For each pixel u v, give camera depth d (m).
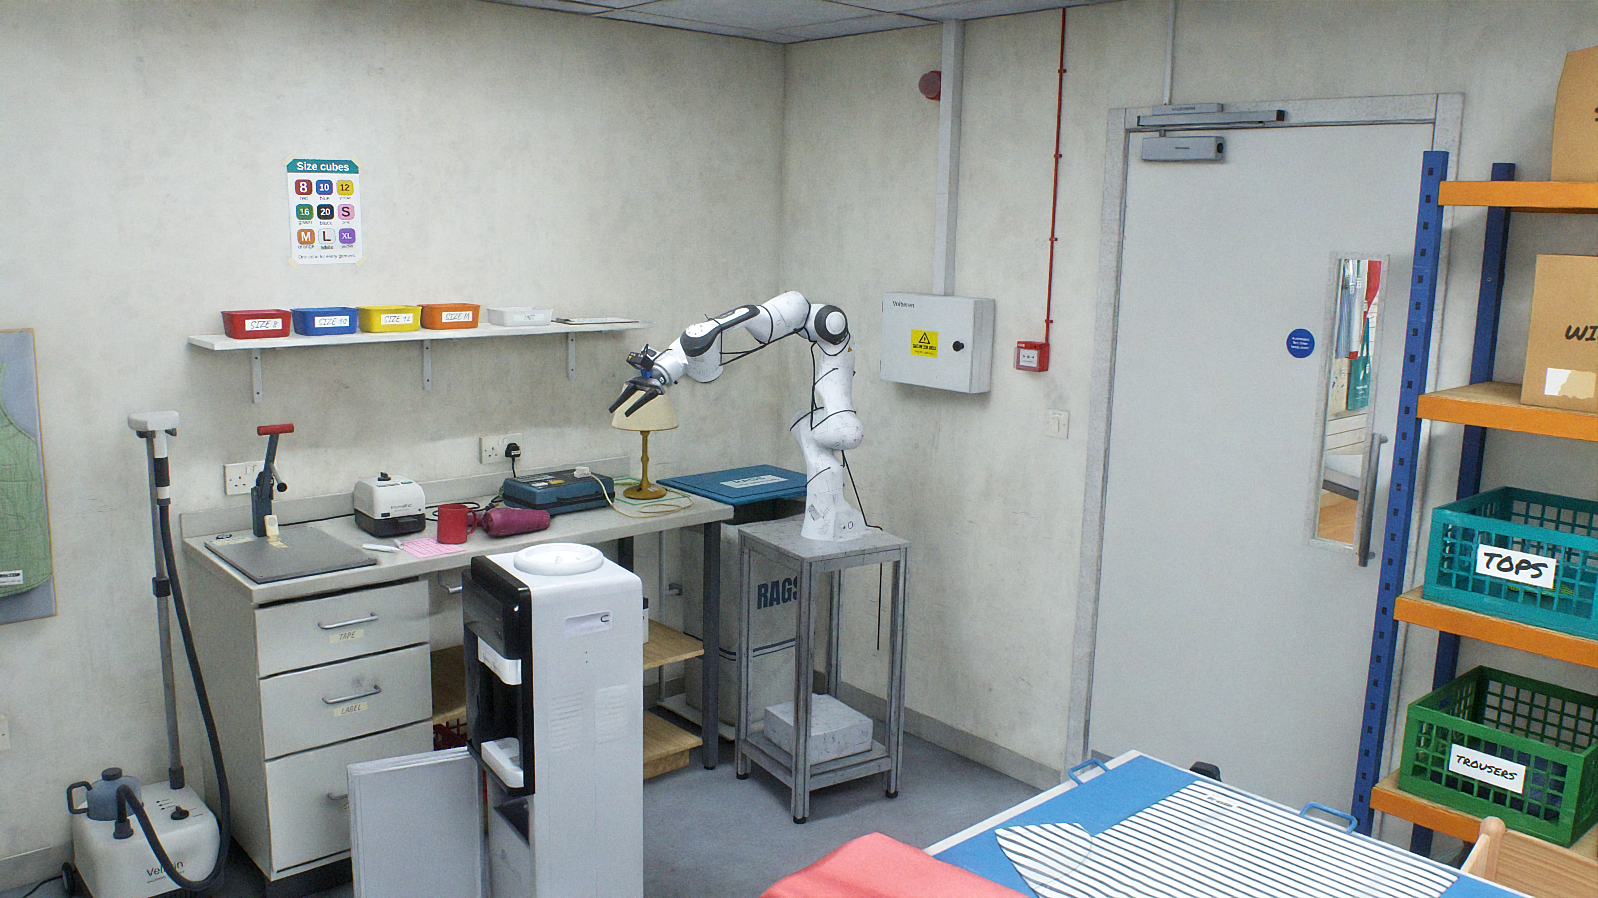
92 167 3.090
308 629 3.064
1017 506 3.949
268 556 3.153
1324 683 3.227
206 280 3.321
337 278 3.566
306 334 3.358
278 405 3.504
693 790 3.918
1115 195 3.545
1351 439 8.322
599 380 4.225
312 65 3.425
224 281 3.354
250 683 3.050
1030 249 3.811
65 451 3.144
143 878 3.020
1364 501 3.100
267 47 3.336
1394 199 2.970
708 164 4.400
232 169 3.324
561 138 3.990
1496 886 1.765
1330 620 3.199
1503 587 2.458
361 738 3.205
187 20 3.188
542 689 2.805
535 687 2.794
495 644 2.805
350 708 3.168
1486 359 2.793
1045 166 3.737
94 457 3.194
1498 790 2.498
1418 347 2.518
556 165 3.993
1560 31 2.653
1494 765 2.496
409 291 3.720
